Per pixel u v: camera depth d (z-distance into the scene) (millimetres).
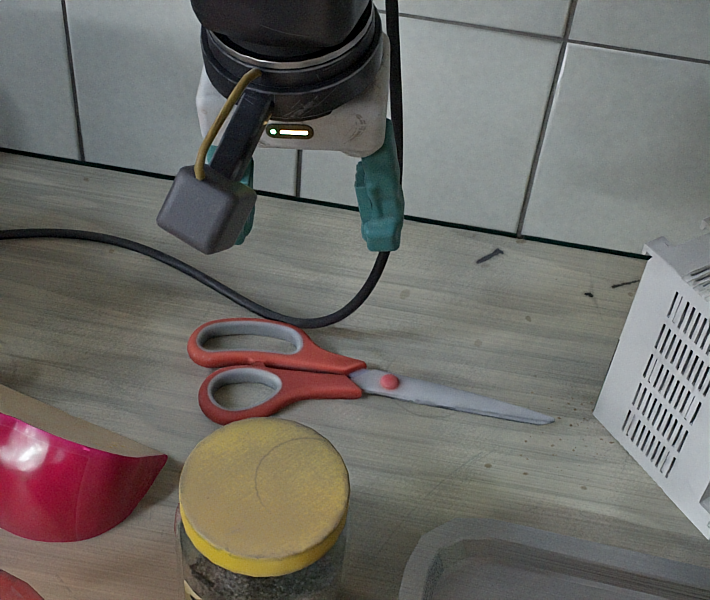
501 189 717
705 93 643
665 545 580
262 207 743
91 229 716
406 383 634
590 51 637
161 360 643
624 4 613
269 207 744
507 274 715
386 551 565
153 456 577
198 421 614
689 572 551
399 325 676
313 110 410
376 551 564
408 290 698
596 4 616
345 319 676
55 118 737
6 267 686
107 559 550
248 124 399
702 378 546
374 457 605
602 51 636
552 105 667
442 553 551
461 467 605
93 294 675
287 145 441
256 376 629
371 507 583
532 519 585
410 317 682
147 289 682
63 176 750
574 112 667
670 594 550
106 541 557
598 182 700
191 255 706
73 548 552
